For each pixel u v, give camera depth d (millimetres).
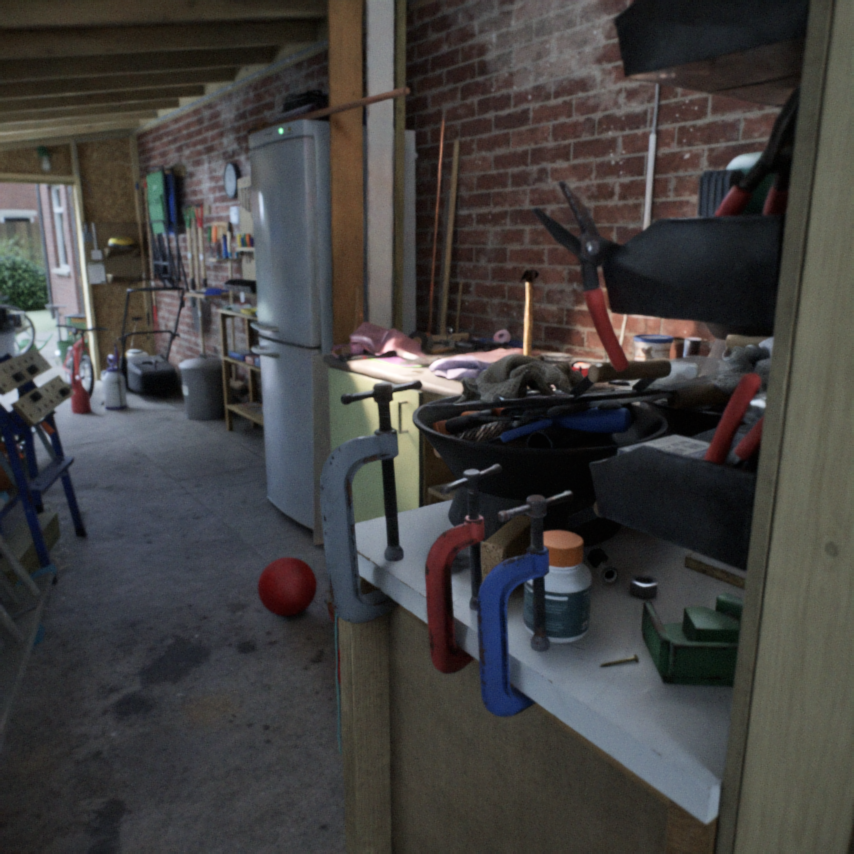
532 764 824
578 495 961
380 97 2528
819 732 482
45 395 3049
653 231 548
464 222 3218
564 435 917
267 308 3483
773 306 483
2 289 14436
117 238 7058
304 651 2497
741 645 520
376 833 1126
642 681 676
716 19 488
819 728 481
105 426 5560
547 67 2703
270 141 3203
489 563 832
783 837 514
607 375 827
